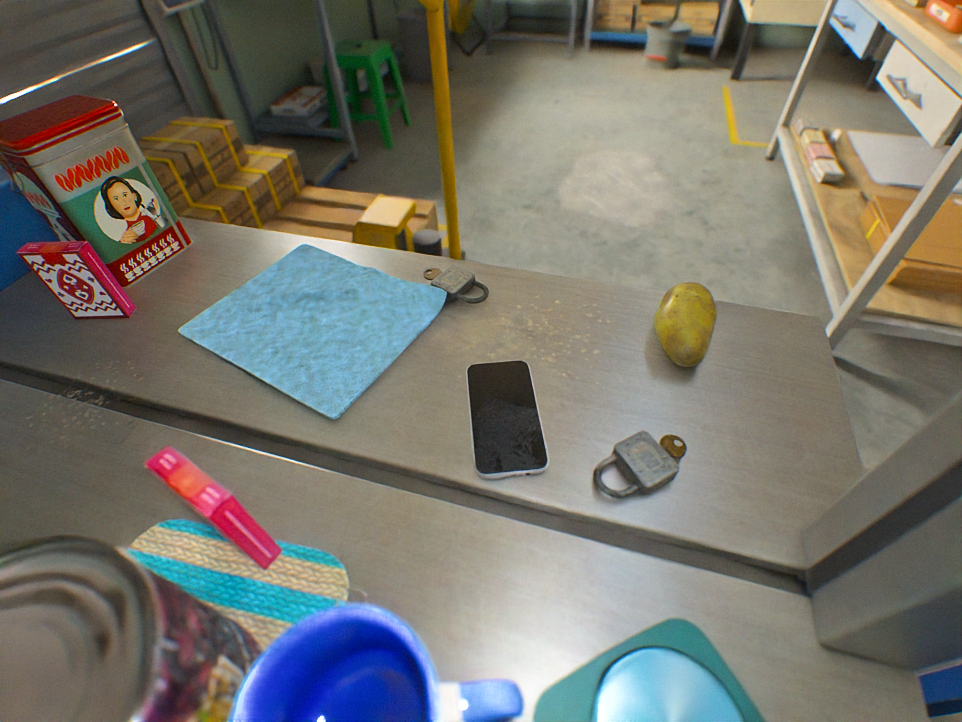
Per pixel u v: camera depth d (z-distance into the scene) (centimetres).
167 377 47.0
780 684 28.7
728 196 217.9
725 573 34.3
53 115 47.8
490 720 25.9
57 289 50.1
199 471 28.9
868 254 155.2
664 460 37.6
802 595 33.8
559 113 289.1
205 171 167.6
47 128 45.5
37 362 48.9
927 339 135.2
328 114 260.5
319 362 47.3
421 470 39.4
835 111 283.2
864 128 265.9
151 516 37.1
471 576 33.5
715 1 363.3
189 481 28.4
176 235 60.5
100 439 42.2
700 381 45.0
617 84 321.5
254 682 22.0
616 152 251.1
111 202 52.4
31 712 18.1
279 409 44.0
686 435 40.9
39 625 20.2
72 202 49.0
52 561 21.8
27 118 47.5
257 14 242.3
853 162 199.1
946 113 108.3
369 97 274.1
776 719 27.5
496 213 212.5
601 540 36.2
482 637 30.9
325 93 262.9
